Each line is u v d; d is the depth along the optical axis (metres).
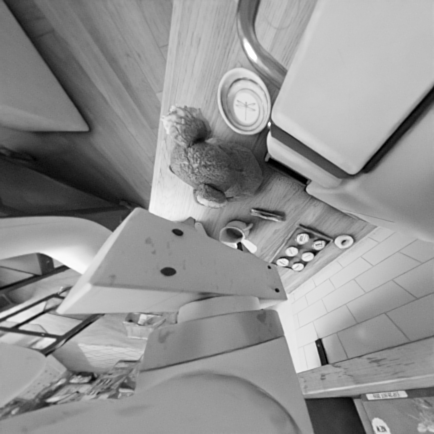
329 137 0.109
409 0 0.073
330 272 0.542
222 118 0.281
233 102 0.262
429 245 0.311
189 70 0.241
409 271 0.316
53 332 2.733
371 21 0.077
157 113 0.811
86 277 0.054
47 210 0.996
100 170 0.987
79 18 0.612
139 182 1.045
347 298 0.413
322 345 0.394
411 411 0.138
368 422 0.247
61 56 0.674
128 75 0.718
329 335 0.396
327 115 0.101
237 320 0.068
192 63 0.236
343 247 0.495
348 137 0.110
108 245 0.064
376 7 0.074
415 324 0.259
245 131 0.284
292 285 0.663
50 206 0.979
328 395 0.174
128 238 0.061
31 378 0.126
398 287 0.316
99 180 1.028
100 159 0.945
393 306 0.304
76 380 4.779
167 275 0.064
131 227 0.065
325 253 0.534
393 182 0.147
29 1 0.584
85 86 0.737
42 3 0.588
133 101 0.778
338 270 0.510
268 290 0.129
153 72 0.714
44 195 0.930
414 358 0.099
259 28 0.217
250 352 0.061
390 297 0.319
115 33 0.639
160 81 0.734
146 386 0.052
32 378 0.126
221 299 0.083
